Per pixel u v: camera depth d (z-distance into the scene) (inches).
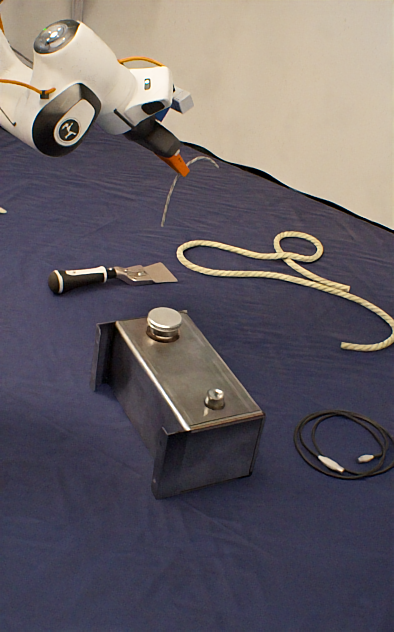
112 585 44.15
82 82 50.25
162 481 48.59
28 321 60.69
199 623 43.12
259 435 50.10
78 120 50.52
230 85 83.08
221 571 45.88
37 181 77.21
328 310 67.56
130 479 50.17
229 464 50.37
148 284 66.69
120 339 53.67
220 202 79.24
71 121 50.30
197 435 47.78
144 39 86.44
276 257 71.77
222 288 67.80
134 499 49.00
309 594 45.55
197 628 42.87
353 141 79.14
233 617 43.70
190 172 83.24
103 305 63.58
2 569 43.92
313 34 76.93
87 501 48.36
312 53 77.62
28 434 51.85
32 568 44.24
